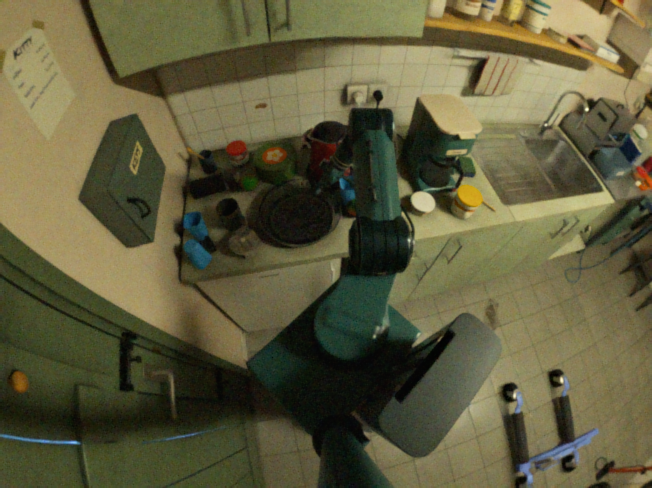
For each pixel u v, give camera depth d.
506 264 1.574
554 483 1.169
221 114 1.057
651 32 0.625
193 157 1.180
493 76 1.052
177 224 0.982
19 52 0.226
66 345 0.359
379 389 0.450
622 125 1.097
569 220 1.221
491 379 1.558
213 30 0.537
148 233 0.609
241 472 1.023
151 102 0.822
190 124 1.055
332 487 0.126
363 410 0.458
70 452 0.261
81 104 0.451
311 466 1.322
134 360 0.522
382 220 0.476
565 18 0.826
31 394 0.234
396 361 0.507
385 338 0.456
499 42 0.955
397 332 0.534
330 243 0.976
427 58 1.008
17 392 0.208
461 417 1.451
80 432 0.295
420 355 0.400
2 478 0.098
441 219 1.037
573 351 1.616
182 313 0.892
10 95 0.237
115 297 0.540
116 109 0.602
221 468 0.851
